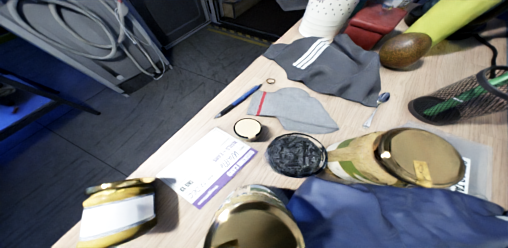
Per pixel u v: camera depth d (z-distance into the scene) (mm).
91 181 1021
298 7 1994
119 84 1230
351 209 146
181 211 203
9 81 792
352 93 282
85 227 142
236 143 246
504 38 372
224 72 1489
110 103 1321
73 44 871
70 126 1217
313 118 260
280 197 210
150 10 1282
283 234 94
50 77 1468
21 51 1649
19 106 960
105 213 147
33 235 883
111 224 144
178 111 1279
